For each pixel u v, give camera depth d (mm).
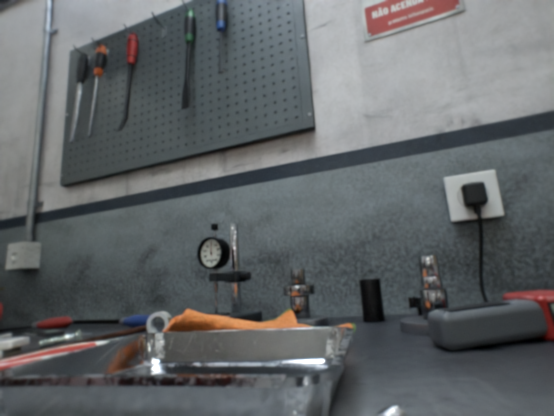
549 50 602
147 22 983
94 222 943
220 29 838
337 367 152
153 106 914
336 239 683
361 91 719
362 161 691
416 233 629
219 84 843
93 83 1024
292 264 708
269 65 797
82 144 993
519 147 591
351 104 723
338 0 780
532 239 561
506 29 634
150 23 977
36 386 178
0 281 1044
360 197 680
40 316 954
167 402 160
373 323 516
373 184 675
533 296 328
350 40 750
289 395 145
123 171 918
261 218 753
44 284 971
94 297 894
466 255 591
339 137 719
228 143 801
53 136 1078
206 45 882
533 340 324
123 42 1006
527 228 566
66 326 759
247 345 299
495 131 610
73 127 969
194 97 867
